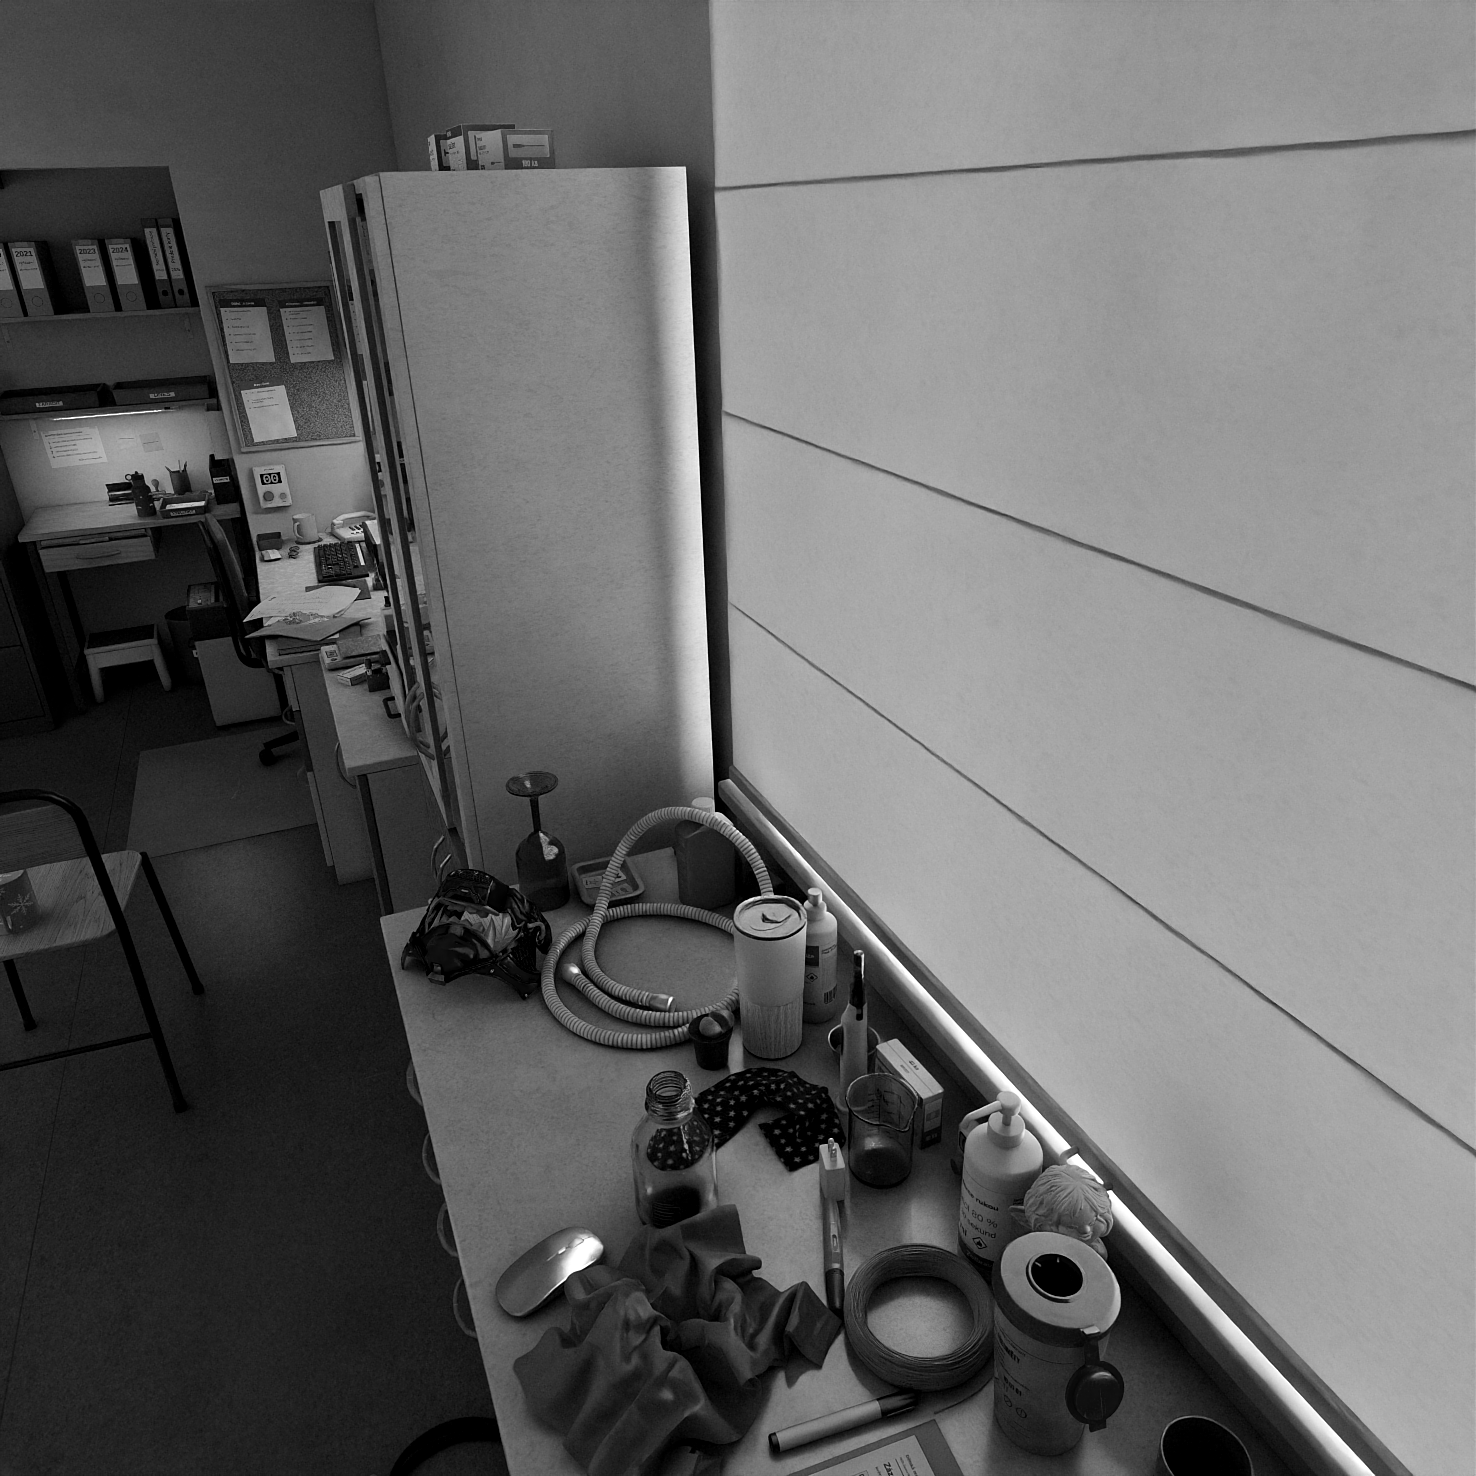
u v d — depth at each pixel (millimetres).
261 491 4094
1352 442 674
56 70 3435
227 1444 1828
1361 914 734
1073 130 840
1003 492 1006
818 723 1474
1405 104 607
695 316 1640
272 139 3721
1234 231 723
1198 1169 936
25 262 4084
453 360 1458
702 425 1699
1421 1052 712
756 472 1504
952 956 1259
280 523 4194
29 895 2385
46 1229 2231
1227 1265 925
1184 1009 913
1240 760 805
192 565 5018
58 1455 1819
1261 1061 843
